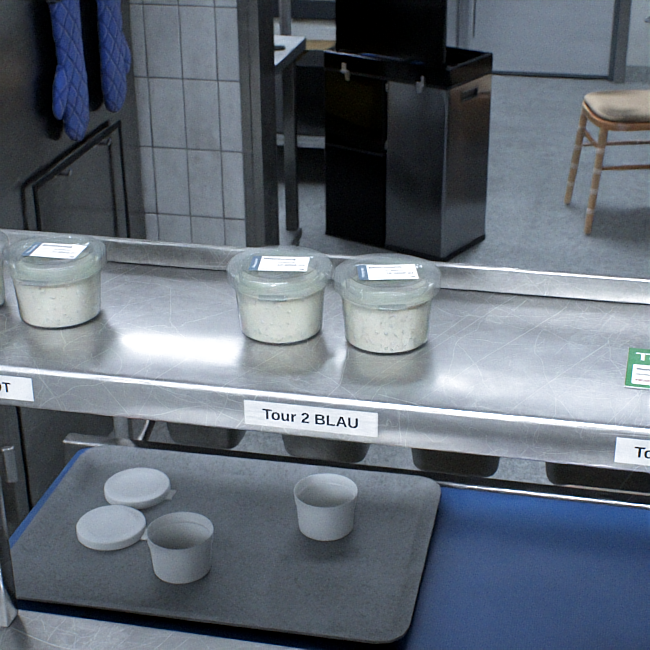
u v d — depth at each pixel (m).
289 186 4.552
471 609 1.584
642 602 1.594
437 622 1.562
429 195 4.767
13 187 2.971
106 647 1.463
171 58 3.644
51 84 3.123
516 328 1.142
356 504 1.793
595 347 1.106
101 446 1.914
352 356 1.094
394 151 4.791
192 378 1.060
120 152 3.553
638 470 0.994
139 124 3.750
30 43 2.993
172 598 1.605
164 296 1.212
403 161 4.783
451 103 4.602
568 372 1.064
